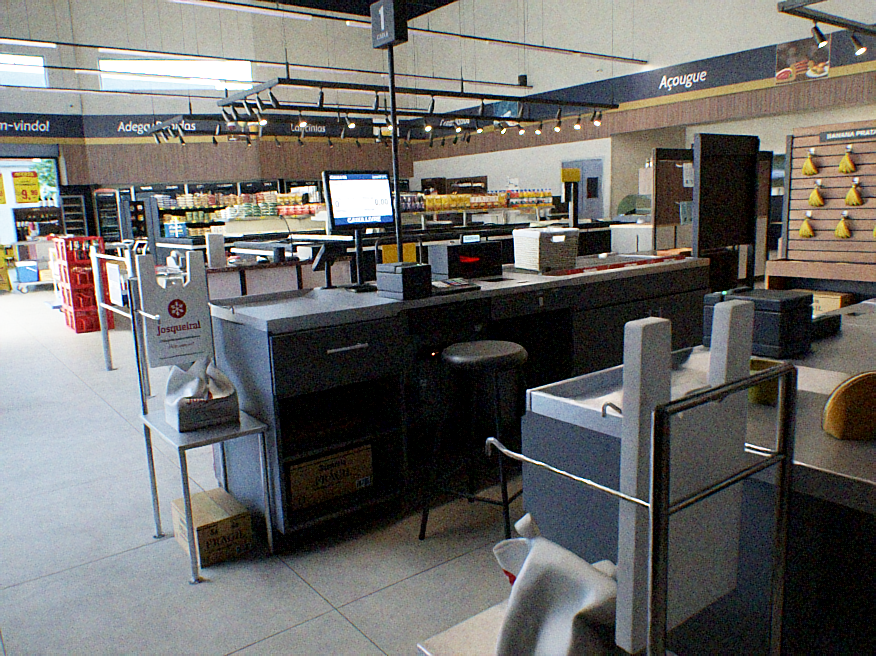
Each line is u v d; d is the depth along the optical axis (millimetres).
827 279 6087
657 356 807
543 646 1049
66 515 2964
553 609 1077
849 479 896
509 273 3568
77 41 19096
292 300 3088
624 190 17614
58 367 5903
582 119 17678
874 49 12255
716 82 14664
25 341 7221
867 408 1111
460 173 21840
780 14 13491
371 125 12920
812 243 6128
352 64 22095
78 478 3378
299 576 2402
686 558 909
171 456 3632
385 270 2782
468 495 2509
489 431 3443
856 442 1107
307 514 2605
